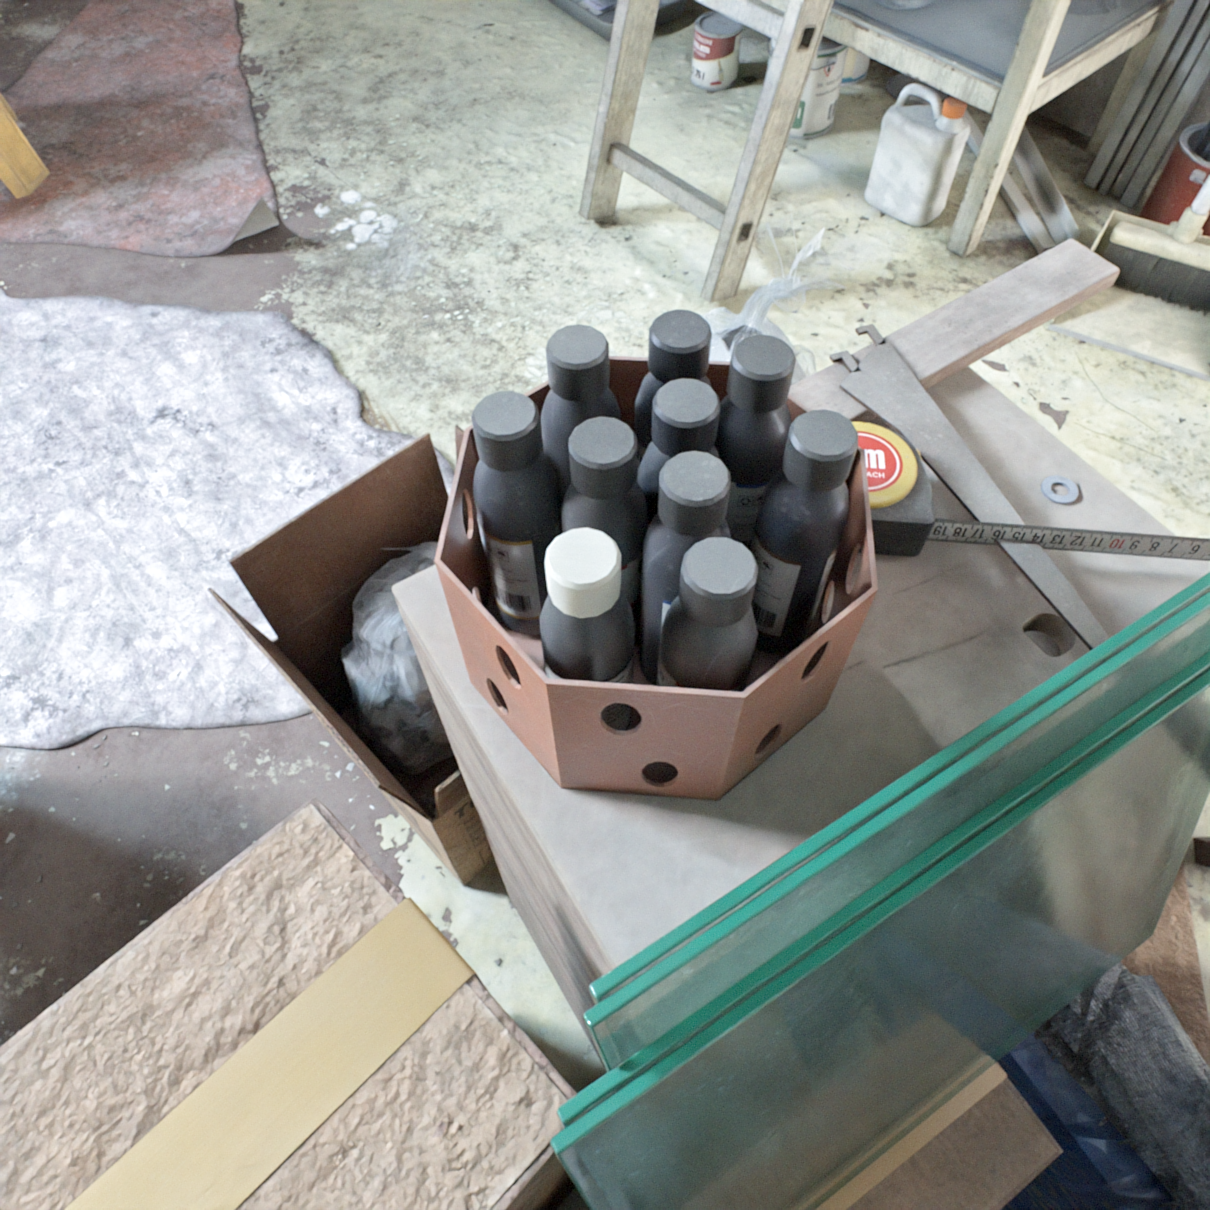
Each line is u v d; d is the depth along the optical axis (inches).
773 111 51.92
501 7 84.47
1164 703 14.84
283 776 43.15
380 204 67.95
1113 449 53.68
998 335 22.15
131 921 39.57
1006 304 22.75
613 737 14.42
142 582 49.27
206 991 15.82
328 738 44.20
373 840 41.40
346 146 72.23
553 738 14.68
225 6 85.11
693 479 13.06
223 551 50.30
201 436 55.13
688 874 15.64
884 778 16.54
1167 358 57.66
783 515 14.49
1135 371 57.21
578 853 15.87
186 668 46.32
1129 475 52.58
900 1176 19.15
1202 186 58.85
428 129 73.41
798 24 48.64
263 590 35.65
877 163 64.46
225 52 80.43
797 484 13.95
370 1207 14.06
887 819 12.65
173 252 64.95
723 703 13.09
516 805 17.07
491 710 17.40
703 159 70.57
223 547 50.44
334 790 42.73
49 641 47.25
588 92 76.15
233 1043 15.36
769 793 16.42
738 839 15.96
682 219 66.43
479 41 81.07
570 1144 11.55
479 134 72.91
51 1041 15.41
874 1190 19.03
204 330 60.26
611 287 62.36
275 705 45.10
